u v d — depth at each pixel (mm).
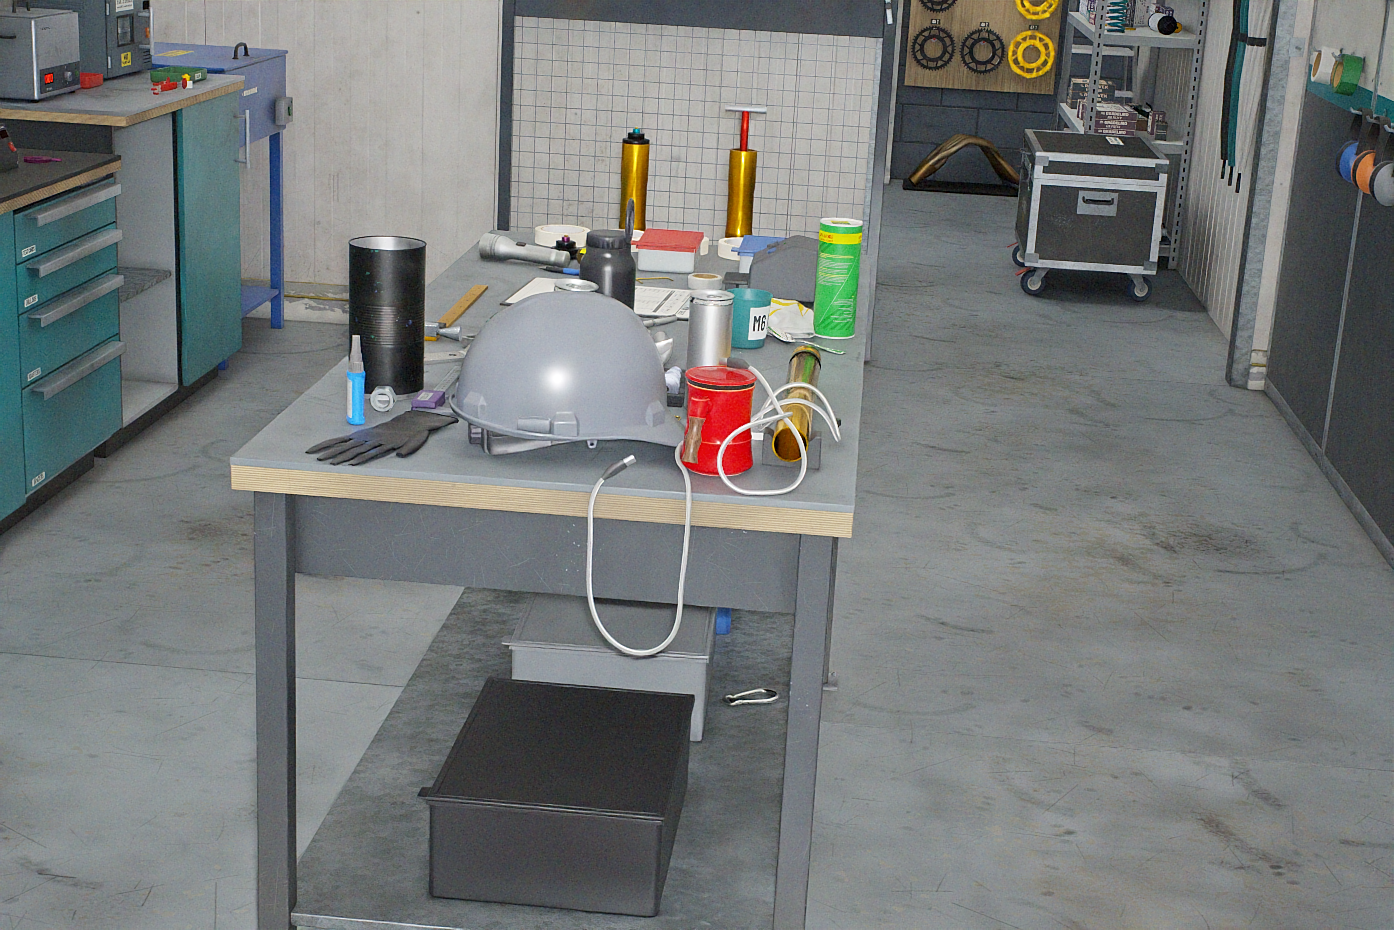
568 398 2386
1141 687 4119
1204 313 7825
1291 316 6320
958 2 10566
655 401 2449
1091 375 6732
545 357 2383
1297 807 3613
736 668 3434
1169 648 4340
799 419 2425
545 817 2577
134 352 5612
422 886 2654
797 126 6584
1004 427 6030
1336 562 4964
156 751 3589
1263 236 6540
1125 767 3739
